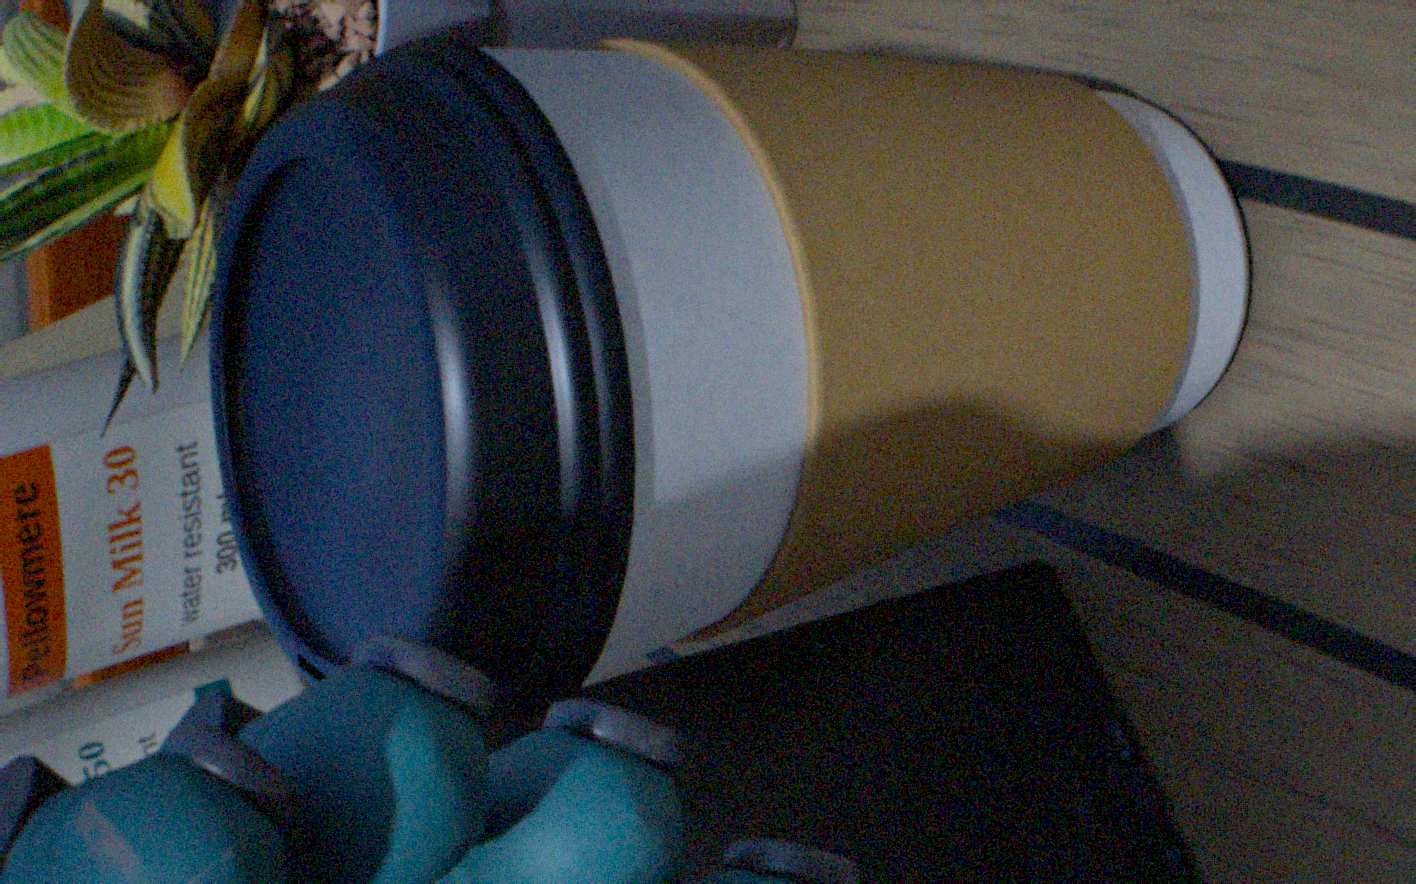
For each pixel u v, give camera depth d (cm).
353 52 19.6
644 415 14.2
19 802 8.7
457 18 20.0
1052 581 24.6
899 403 16.3
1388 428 20.1
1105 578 24.1
